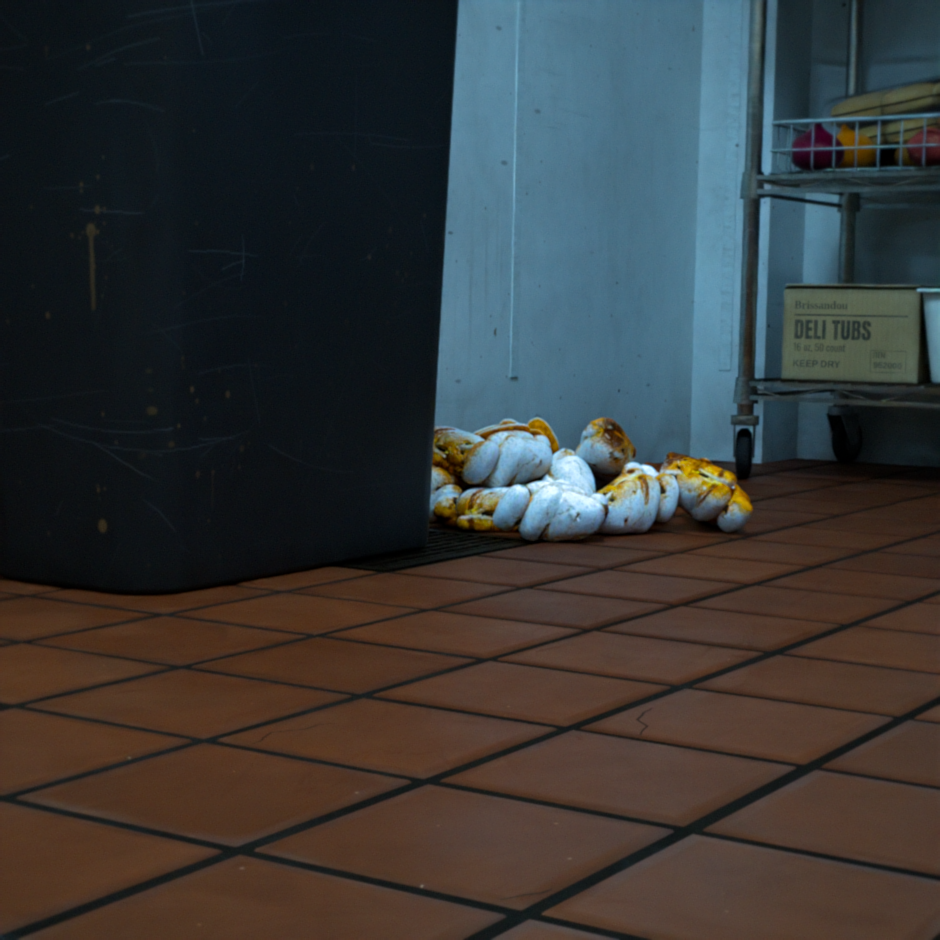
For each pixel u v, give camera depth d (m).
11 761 0.995
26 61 1.555
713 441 3.085
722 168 3.046
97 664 1.262
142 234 1.515
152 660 1.282
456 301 2.473
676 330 3.038
